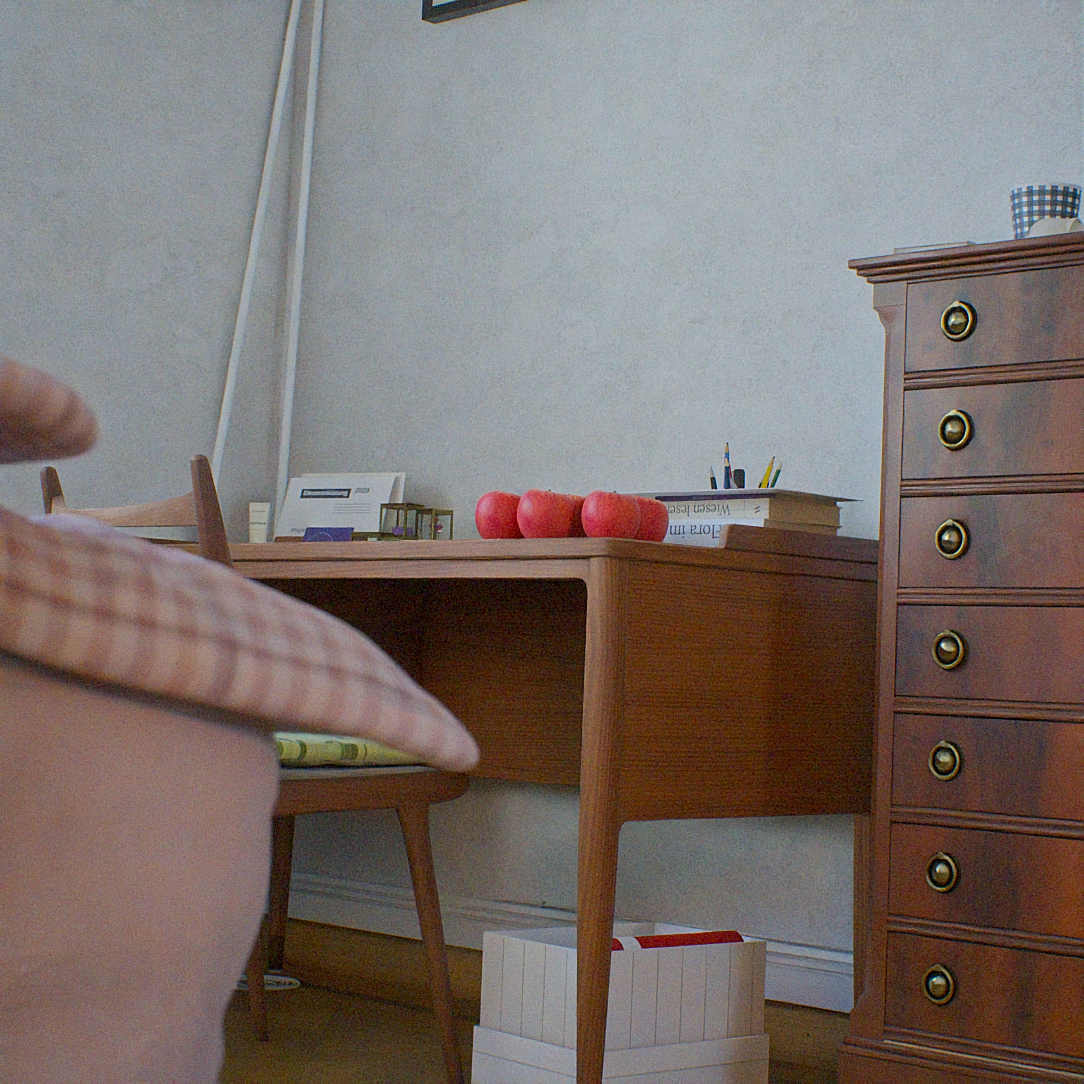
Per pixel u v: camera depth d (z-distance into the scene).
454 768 1.005
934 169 3.301
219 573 0.966
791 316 3.472
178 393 4.178
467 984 3.850
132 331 4.105
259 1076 3.068
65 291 4.001
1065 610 2.598
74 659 0.889
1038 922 2.595
